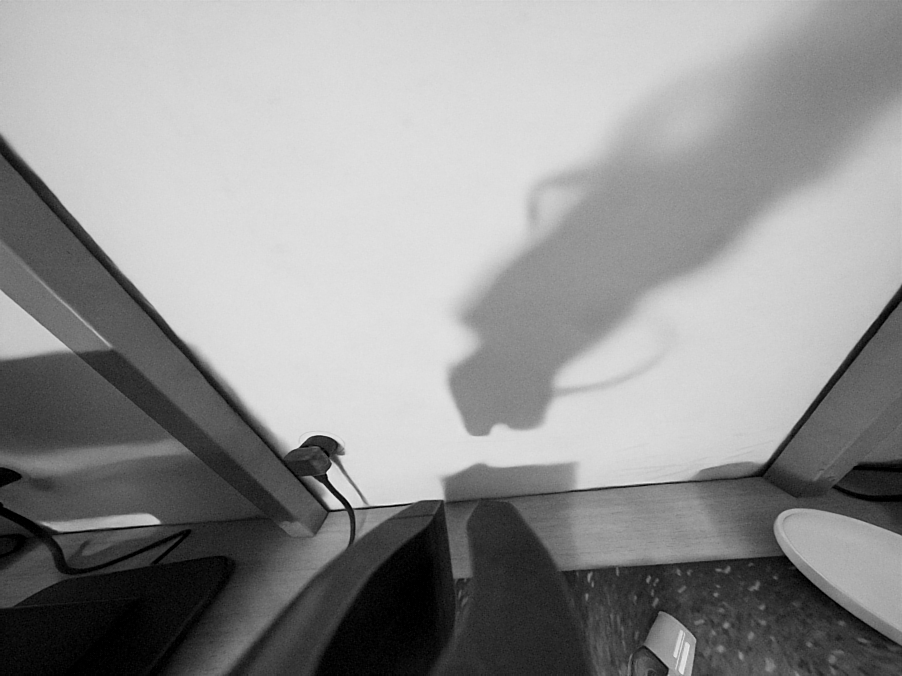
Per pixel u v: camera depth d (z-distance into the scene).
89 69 0.105
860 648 0.146
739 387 0.207
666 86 0.112
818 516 0.203
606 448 0.245
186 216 0.134
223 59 0.104
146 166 0.122
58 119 0.113
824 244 0.149
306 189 0.129
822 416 0.210
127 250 0.142
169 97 0.110
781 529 0.191
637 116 0.117
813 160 0.127
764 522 0.222
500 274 0.154
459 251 0.146
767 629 0.158
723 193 0.134
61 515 0.287
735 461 0.261
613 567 0.200
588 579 0.194
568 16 0.100
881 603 0.159
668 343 0.183
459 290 0.159
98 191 0.127
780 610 0.165
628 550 0.212
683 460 0.258
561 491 0.284
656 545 0.214
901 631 0.135
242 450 0.199
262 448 0.217
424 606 0.069
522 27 0.102
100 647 0.178
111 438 0.222
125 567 0.249
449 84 0.110
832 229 0.145
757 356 0.191
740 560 0.195
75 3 0.096
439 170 0.126
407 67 0.107
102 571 0.248
